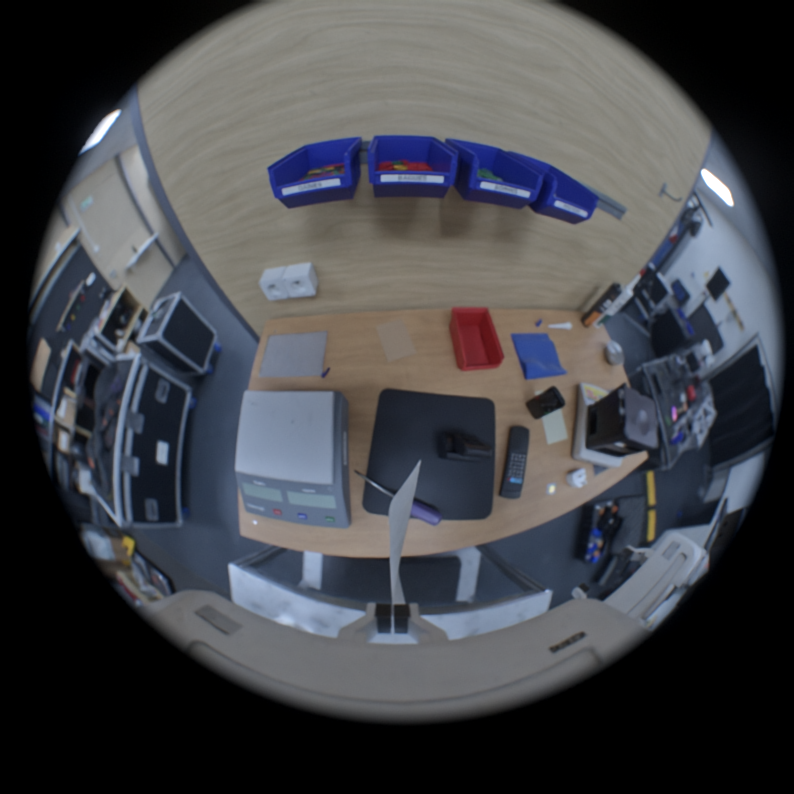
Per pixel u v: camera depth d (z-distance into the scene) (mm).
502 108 192
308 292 509
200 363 1243
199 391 1322
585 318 641
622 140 151
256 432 356
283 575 711
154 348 880
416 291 612
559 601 524
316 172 259
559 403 384
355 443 450
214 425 1201
